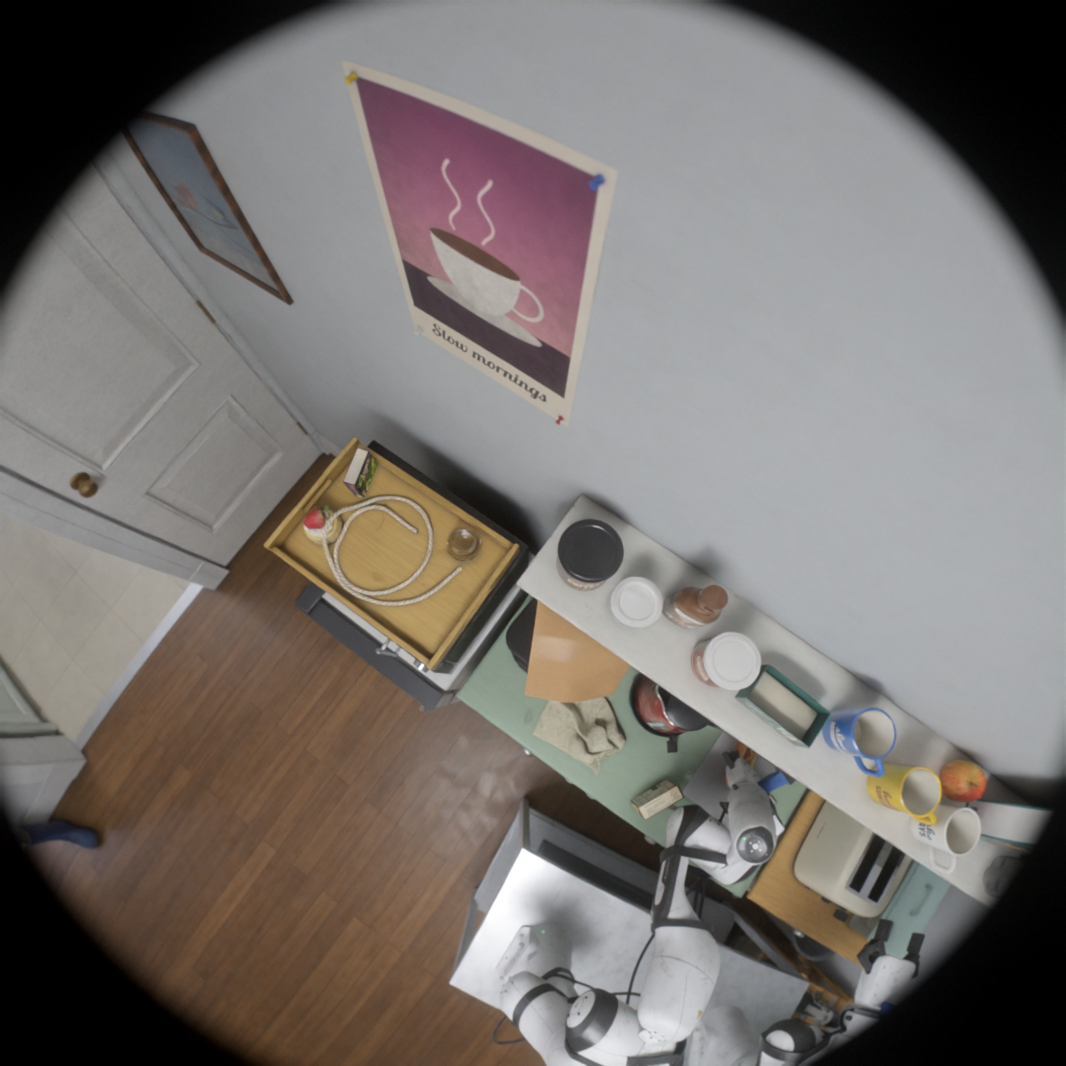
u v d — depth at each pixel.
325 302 0.935
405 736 2.093
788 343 0.406
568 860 1.752
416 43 0.352
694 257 0.392
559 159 0.385
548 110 0.351
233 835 1.977
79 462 1.341
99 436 1.359
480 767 2.064
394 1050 1.762
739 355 0.451
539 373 0.691
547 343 0.619
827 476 0.509
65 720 2.077
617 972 1.281
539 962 1.143
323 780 2.043
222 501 2.004
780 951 1.565
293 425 2.110
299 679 2.147
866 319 0.342
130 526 1.653
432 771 2.059
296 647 2.182
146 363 1.364
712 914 1.787
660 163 0.339
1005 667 0.557
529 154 0.396
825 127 0.252
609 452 0.759
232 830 1.982
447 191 0.491
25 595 2.223
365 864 1.961
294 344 1.302
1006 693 0.597
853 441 0.447
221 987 1.804
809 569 0.682
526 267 0.523
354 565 1.090
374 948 1.875
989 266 0.252
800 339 0.395
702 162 0.320
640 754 1.258
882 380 0.375
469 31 0.321
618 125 0.331
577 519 0.942
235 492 2.047
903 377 0.360
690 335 0.468
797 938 1.715
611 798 1.231
